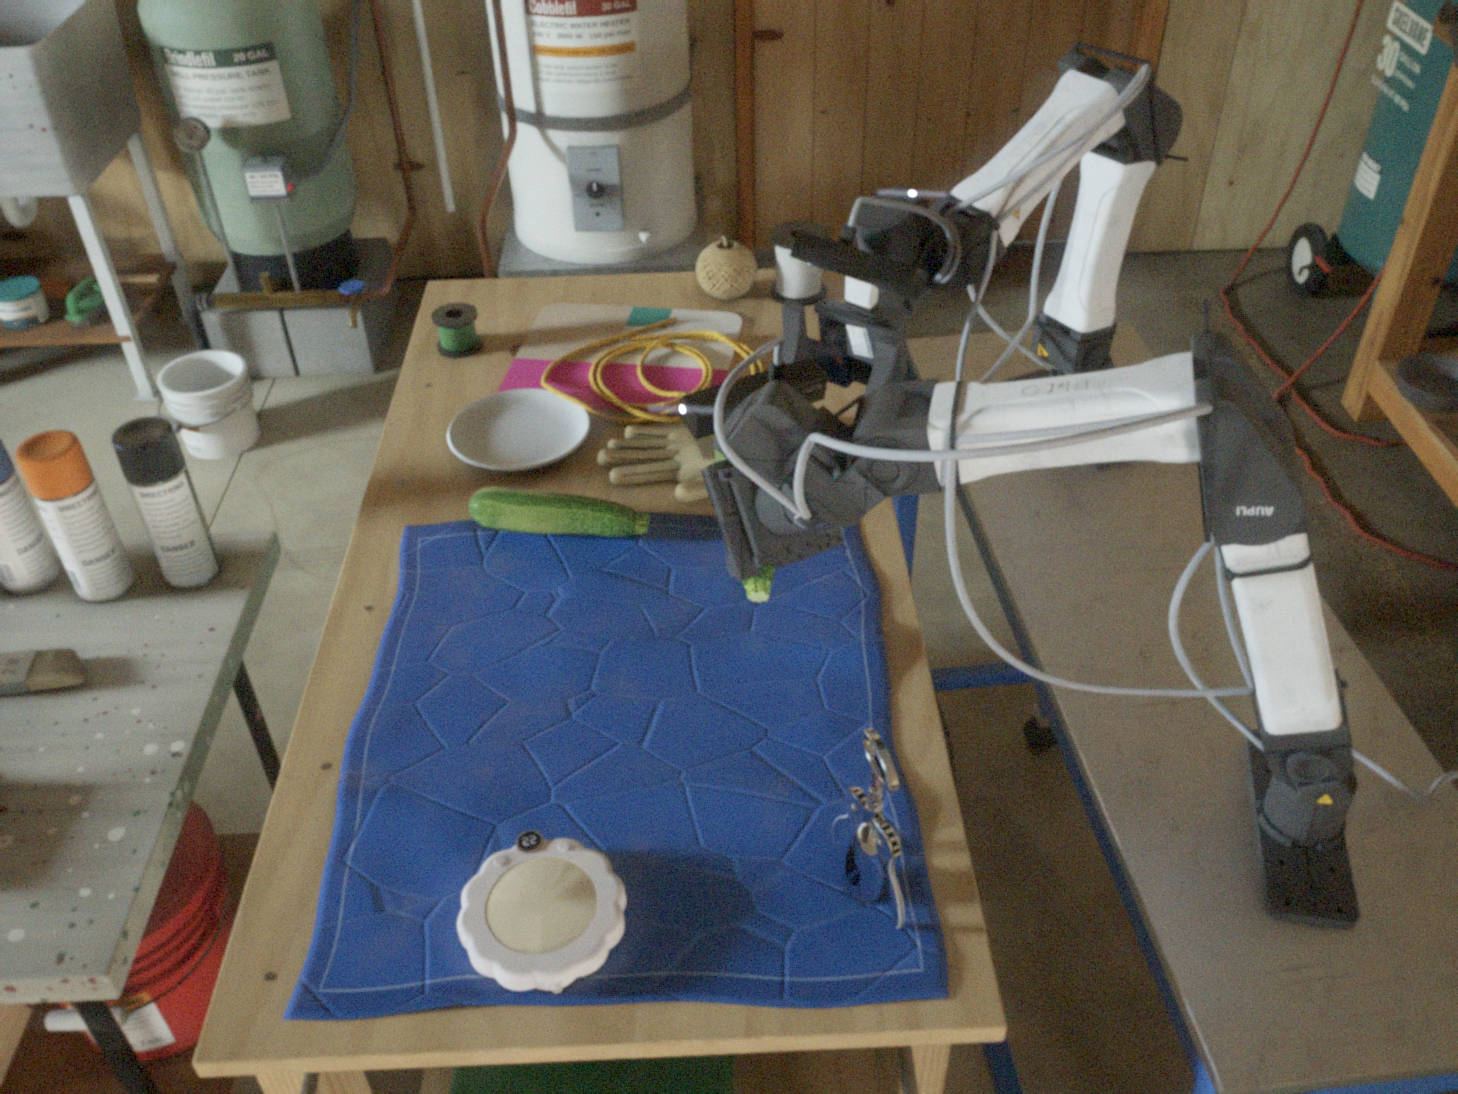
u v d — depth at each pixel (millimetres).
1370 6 3298
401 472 1512
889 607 1316
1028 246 3780
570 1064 1514
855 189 3661
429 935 1028
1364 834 1109
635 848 1090
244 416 3017
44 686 1381
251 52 2807
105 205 3509
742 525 1094
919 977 990
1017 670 2161
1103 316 1470
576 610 1320
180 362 3025
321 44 2958
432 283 1867
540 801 1128
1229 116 3468
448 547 1402
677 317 1772
